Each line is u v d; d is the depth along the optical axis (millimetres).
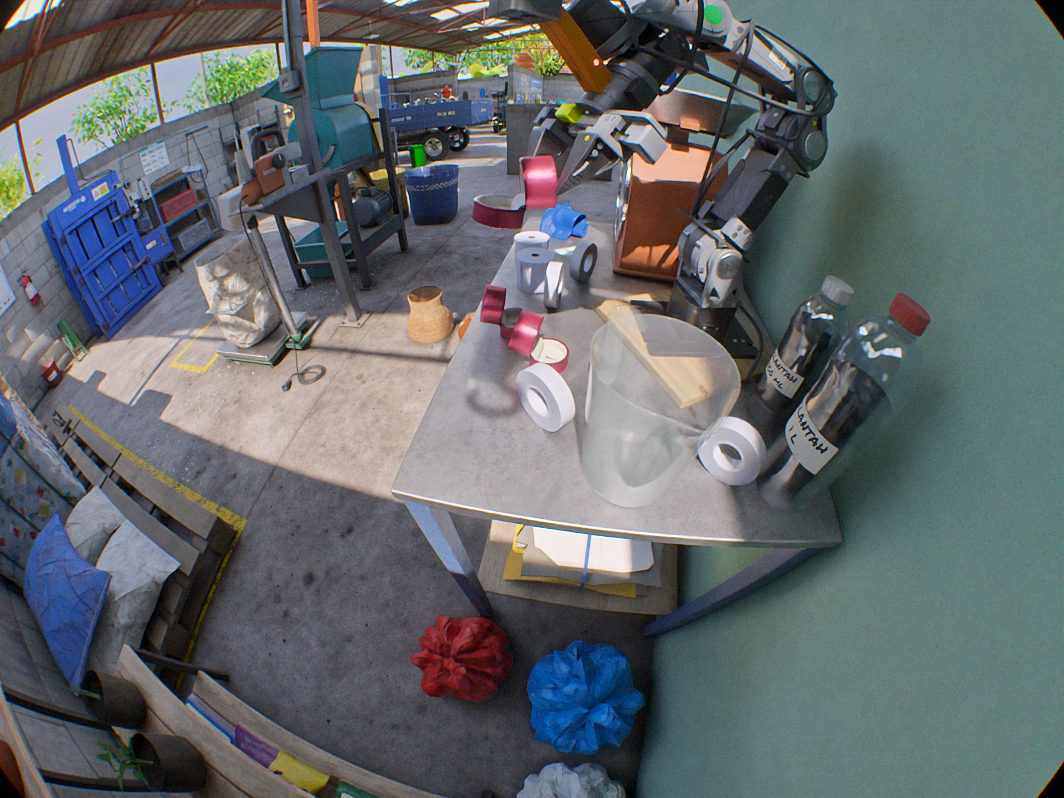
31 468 470
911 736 84
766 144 307
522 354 448
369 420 1381
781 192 317
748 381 446
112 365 1717
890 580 199
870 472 269
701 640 571
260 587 878
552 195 283
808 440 257
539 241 614
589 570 697
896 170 201
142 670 321
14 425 388
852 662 203
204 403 1433
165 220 2654
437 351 1673
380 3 3685
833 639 247
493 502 336
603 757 614
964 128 87
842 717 175
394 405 1438
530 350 431
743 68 234
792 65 199
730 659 444
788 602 356
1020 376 89
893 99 162
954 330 162
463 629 737
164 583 696
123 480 975
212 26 1738
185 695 541
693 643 601
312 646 781
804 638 296
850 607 241
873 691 157
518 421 404
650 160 239
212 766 244
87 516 657
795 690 267
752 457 300
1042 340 65
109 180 1439
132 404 1416
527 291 592
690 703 509
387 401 1453
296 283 2260
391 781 469
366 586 935
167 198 2741
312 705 656
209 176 3313
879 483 252
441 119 4723
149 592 599
